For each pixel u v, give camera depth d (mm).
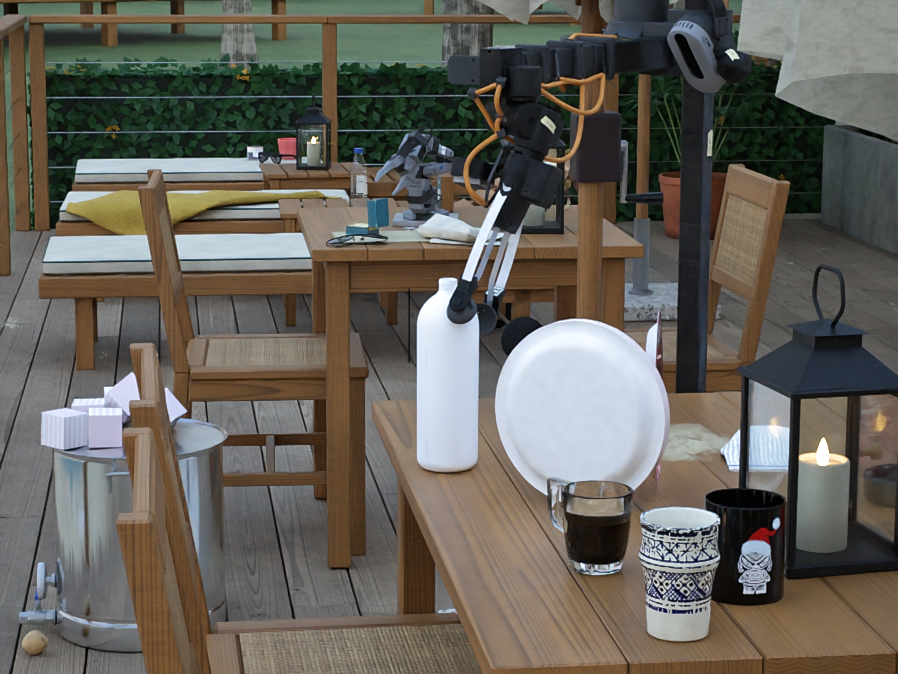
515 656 2072
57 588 4443
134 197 8733
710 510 2238
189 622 2518
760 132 11255
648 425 2552
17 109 10448
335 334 4831
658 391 2545
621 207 11226
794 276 9241
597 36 3099
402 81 10961
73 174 10824
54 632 4486
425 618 3139
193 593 2670
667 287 8531
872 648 2101
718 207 10309
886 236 9993
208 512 4392
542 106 2783
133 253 7219
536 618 2187
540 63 2893
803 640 2123
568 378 2585
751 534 2218
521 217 2758
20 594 4743
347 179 9313
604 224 5191
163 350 7535
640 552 2125
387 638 3059
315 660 2965
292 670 2924
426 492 2681
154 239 4888
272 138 10930
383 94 10975
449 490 2691
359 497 5022
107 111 10793
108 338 7755
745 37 1444
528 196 2730
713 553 2107
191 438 4447
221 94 10867
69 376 7084
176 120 10847
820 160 11045
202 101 10851
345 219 5263
